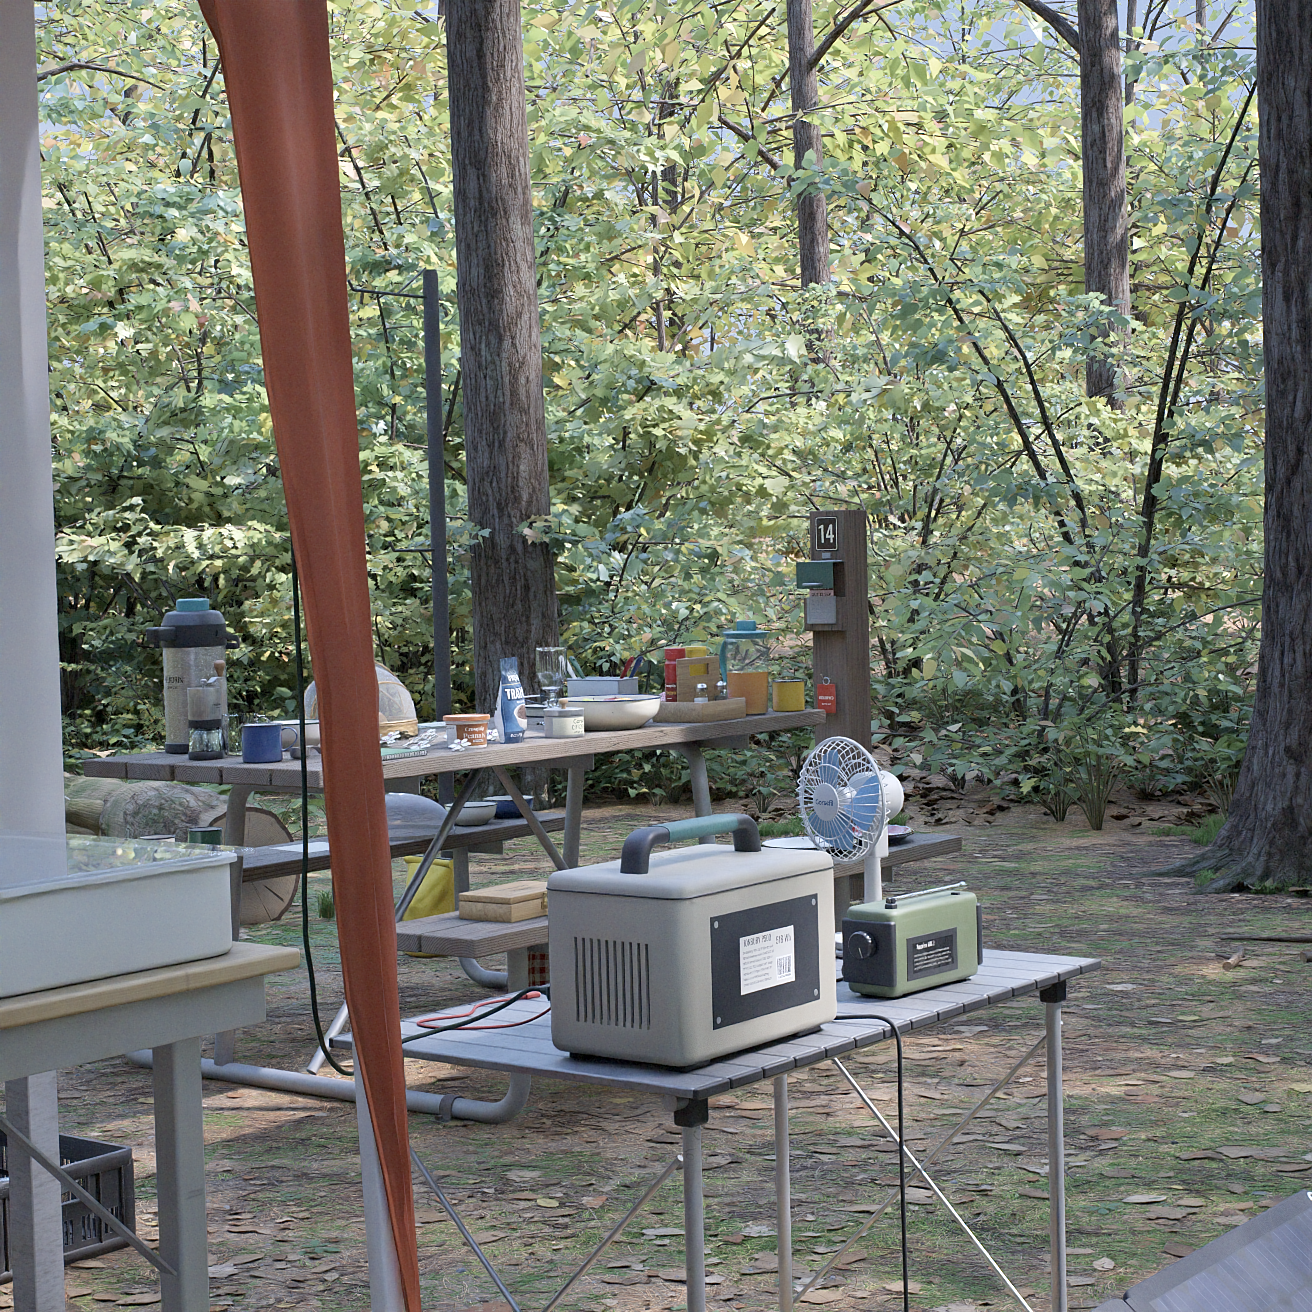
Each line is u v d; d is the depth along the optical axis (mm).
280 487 13663
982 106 48137
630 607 10788
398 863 9295
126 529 14408
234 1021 1814
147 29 25308
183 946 1777
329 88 2386
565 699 5492
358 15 45626
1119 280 23328
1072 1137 4678
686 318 16445
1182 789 10573
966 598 10213
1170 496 12176
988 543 15587
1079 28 23482
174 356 17440
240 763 5010
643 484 13738
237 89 2301
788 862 2606
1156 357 43083
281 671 13660
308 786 4804
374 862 2424
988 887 8197
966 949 2949
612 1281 3825
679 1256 3953
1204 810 10058
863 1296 3710
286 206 2321
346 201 17097
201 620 5294
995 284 11836
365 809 2388
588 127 15228
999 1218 4131
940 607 10392
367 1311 3700
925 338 11883
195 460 15294
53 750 2561
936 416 14466
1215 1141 4619
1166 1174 4382
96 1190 4045
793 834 9822
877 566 15040
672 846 9595
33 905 1669
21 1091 2561
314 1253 4027
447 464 13756
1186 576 14521
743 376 13617
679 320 48526
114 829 8635
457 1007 2879
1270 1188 4267
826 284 21814
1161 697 11070
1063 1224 3090
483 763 5173
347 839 2395
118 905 1729
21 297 2525
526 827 6575
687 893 2455
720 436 13101
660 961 2462
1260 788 8165
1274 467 8021
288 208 2322
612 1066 2517
